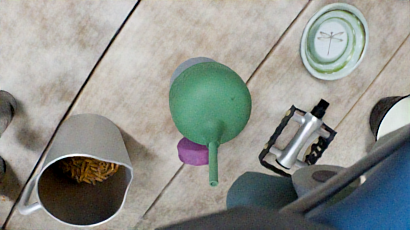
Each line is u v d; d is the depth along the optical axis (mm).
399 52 443
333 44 401
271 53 400
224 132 319
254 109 424
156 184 436
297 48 403
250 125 432
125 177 326
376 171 51
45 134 372
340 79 436
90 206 343
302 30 394
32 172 416
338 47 405
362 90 453
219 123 314
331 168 121
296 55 406
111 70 361
